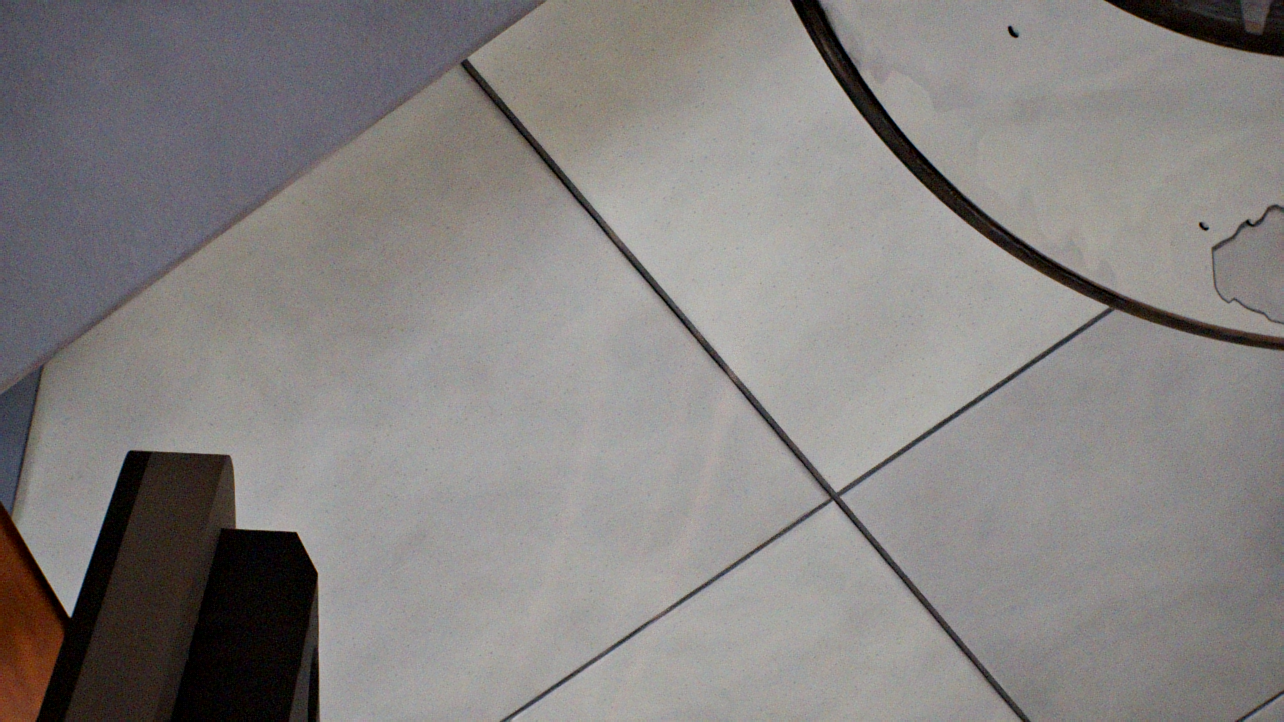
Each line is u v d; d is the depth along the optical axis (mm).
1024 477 1215
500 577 1154
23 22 330
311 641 178
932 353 1151
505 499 1127
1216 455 1246
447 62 353
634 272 1074
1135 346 1186
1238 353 1209
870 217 1094
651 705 1232
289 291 1028
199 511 179
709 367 1117
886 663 1264
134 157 347
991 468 1205
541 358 1086
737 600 1207
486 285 1055
